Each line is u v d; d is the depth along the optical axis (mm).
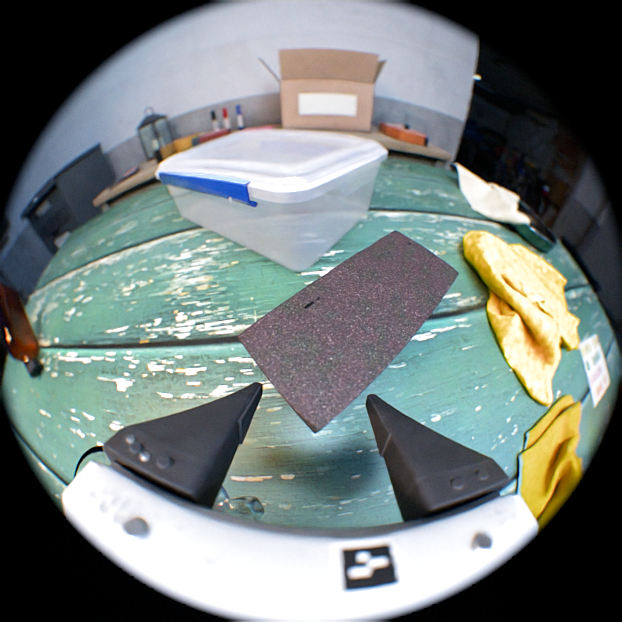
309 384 89
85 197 463
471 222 298
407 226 273
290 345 100
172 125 585
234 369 163
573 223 966
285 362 95
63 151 345
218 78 457
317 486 112
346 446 129
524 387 133
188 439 51
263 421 140
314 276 218
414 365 161
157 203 369
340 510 100
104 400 135
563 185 978
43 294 235
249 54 386
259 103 607
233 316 192
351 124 507
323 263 228
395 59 407
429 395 145
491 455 105
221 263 233
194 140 468
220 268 229
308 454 126
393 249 138
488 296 201
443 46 264
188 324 187
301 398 85
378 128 641
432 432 67
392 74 481
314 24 277
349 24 269
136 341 175
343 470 118
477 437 118
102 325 186
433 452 54
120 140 523
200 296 207
